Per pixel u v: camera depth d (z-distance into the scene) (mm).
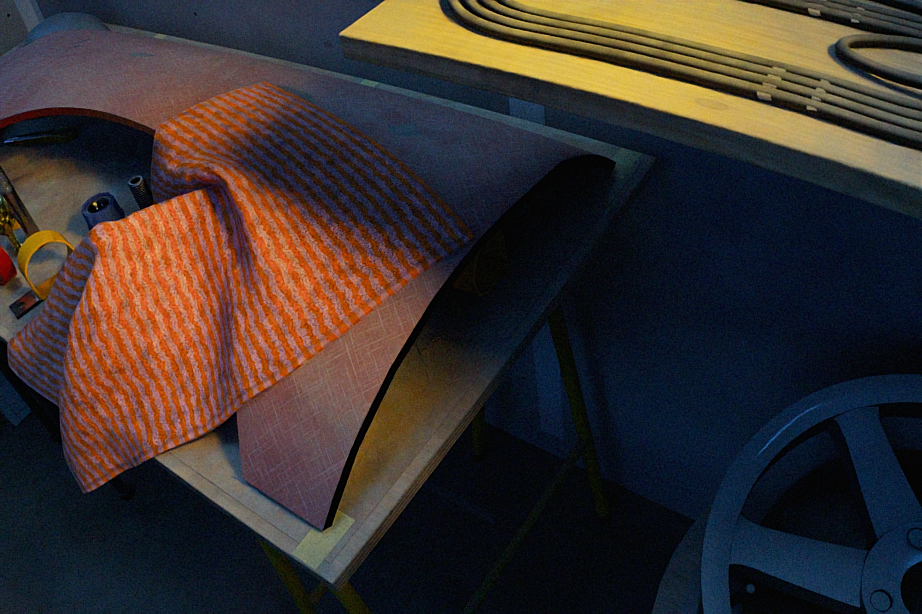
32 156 1018
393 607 1316
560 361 1085
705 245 898
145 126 774
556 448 1457
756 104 360
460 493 1453
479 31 442
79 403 641
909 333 793
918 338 789
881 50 381
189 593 1380
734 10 425
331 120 727
